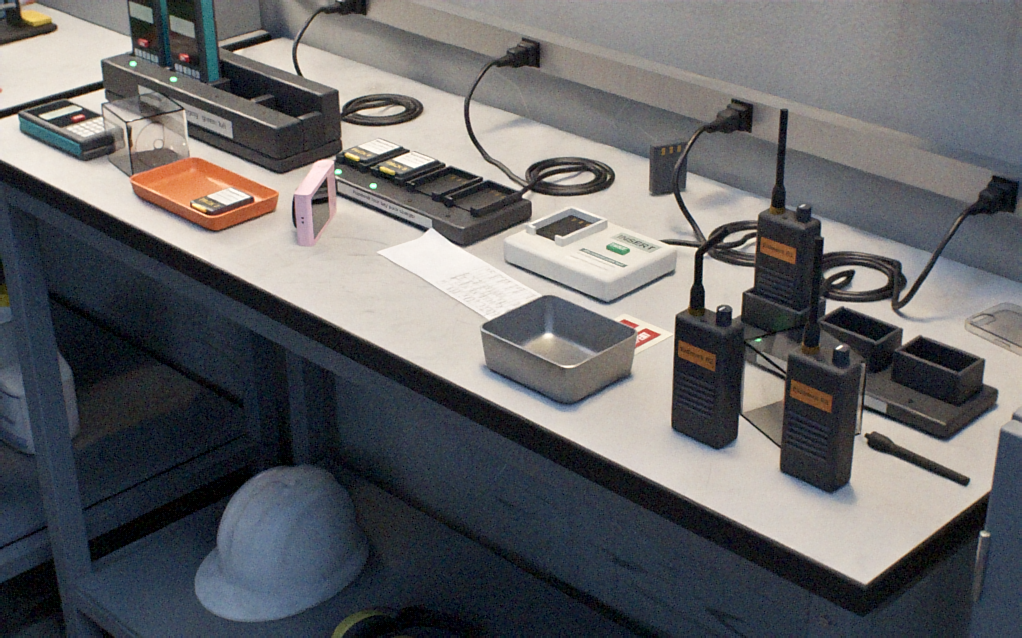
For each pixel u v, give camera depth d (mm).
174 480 2705
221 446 3078
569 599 2389
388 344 1615
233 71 2122
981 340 1605
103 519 2619
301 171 2012
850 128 1782
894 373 1496
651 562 2310
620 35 2015
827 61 1810
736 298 1693
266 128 1986
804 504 1359
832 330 1530
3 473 2708
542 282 1732
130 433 2816
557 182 1970
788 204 1918
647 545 2304
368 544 2506
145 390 2946
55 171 2024
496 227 1834
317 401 2686
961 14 1673
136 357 3055
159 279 1940
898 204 1807
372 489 2652
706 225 1854
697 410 1432
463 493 2576
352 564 2442
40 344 2268
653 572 2314
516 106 2190
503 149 2067
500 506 2518
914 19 1714
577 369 1484
